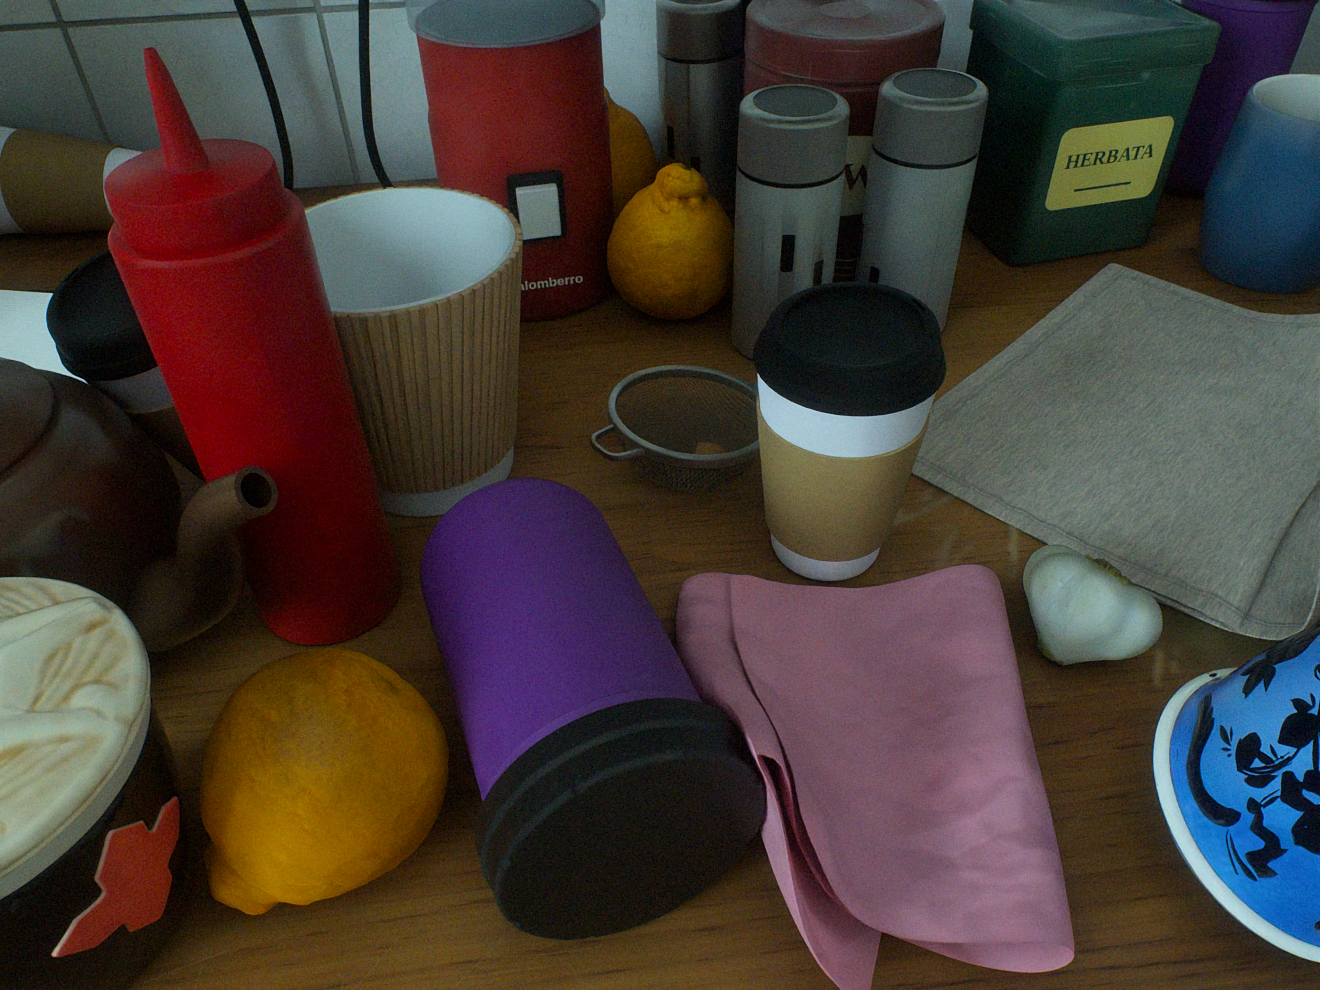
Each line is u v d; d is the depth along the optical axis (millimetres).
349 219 424
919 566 408
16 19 598
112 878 251
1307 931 273
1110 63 510
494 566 316
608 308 560
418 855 318
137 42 614
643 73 664
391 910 305
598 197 525
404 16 623
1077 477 444
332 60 636
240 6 586
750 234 474
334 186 684
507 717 278
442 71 472
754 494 442
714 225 512
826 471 351
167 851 273
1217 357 511
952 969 289
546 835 253
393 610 396
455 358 377
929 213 476
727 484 448
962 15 666
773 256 474
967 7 663
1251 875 274
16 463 313
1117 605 340
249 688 287
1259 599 388
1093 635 343
